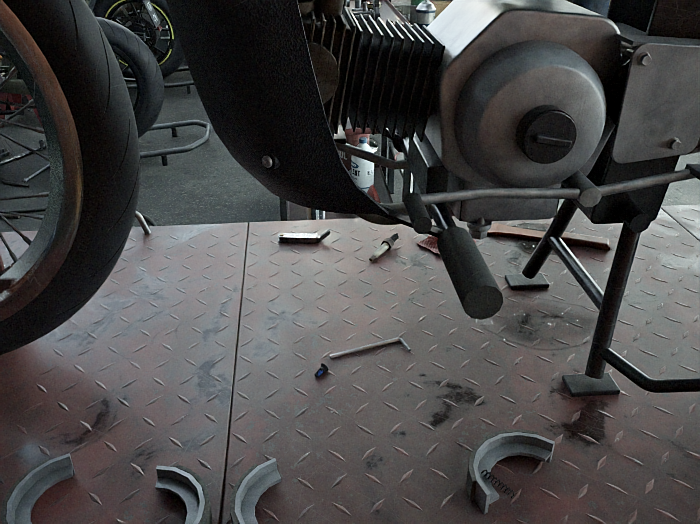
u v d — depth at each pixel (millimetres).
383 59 610
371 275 940
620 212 691
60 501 596
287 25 427
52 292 703
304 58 442
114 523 576
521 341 805
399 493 604
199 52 484
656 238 1038
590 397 716
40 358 776
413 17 2252
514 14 562
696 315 853
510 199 673
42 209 2730
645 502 595
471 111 570
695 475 622
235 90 472
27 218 2680
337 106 617
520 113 559
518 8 563
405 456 643
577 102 558
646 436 666
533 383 737
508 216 683
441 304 875
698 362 769
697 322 840
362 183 2578
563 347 794
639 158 601
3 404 707
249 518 563
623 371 680
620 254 688
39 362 769
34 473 593
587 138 576
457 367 761
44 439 663
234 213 2721
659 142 595
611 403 709
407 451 649
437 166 643
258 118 479
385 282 923
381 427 677
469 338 810
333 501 596
